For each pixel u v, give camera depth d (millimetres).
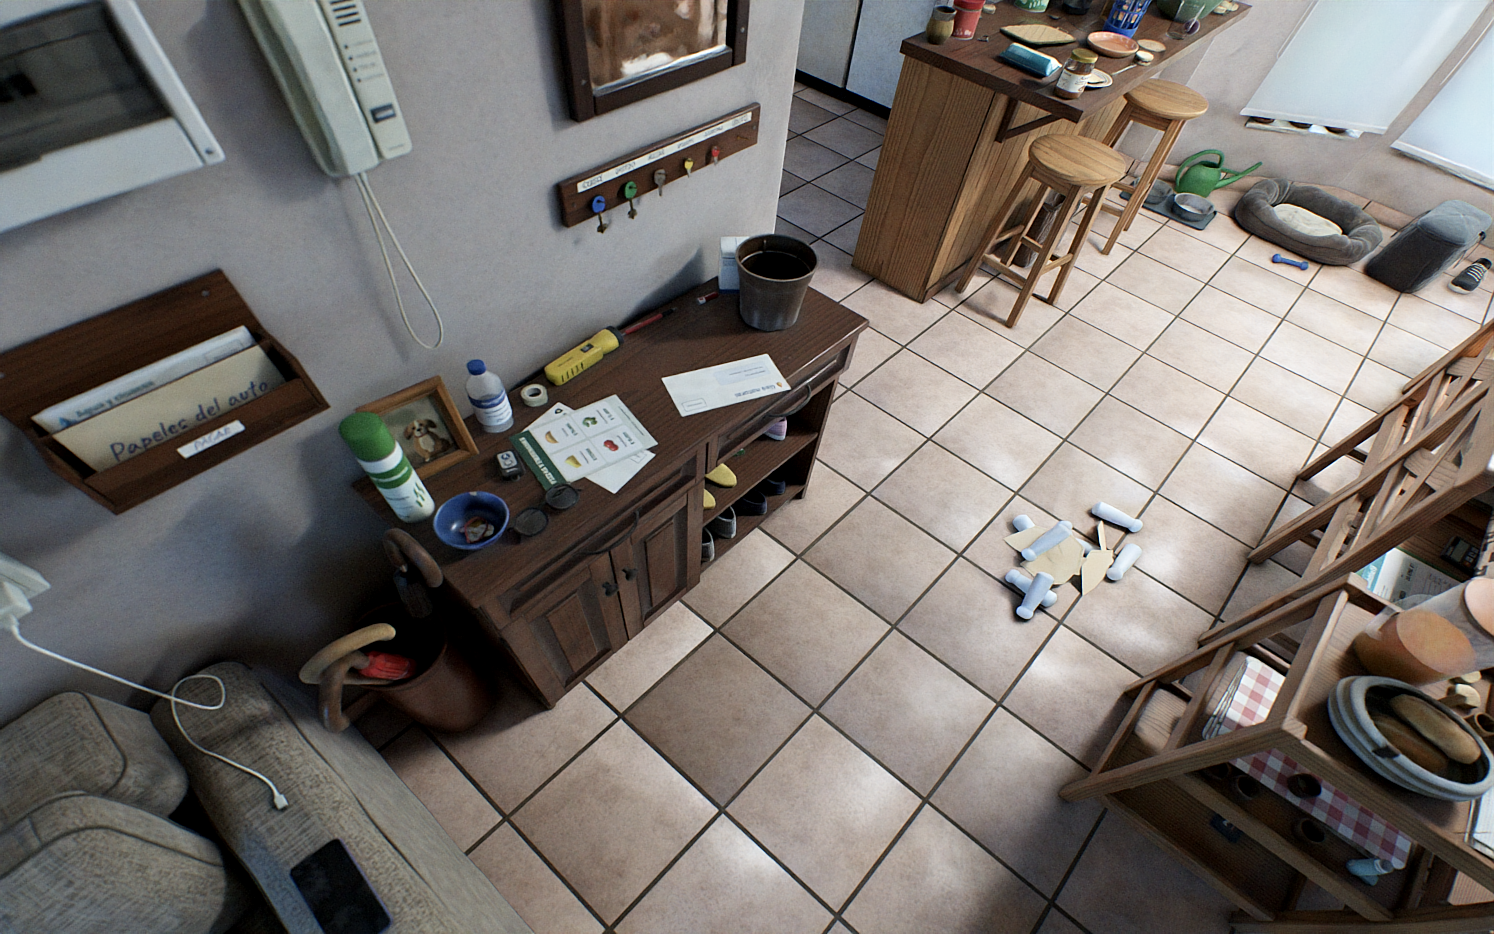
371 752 1420
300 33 662
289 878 956
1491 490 1768
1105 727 1771
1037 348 2658
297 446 1030
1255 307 2934
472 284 1078
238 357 823
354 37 718
